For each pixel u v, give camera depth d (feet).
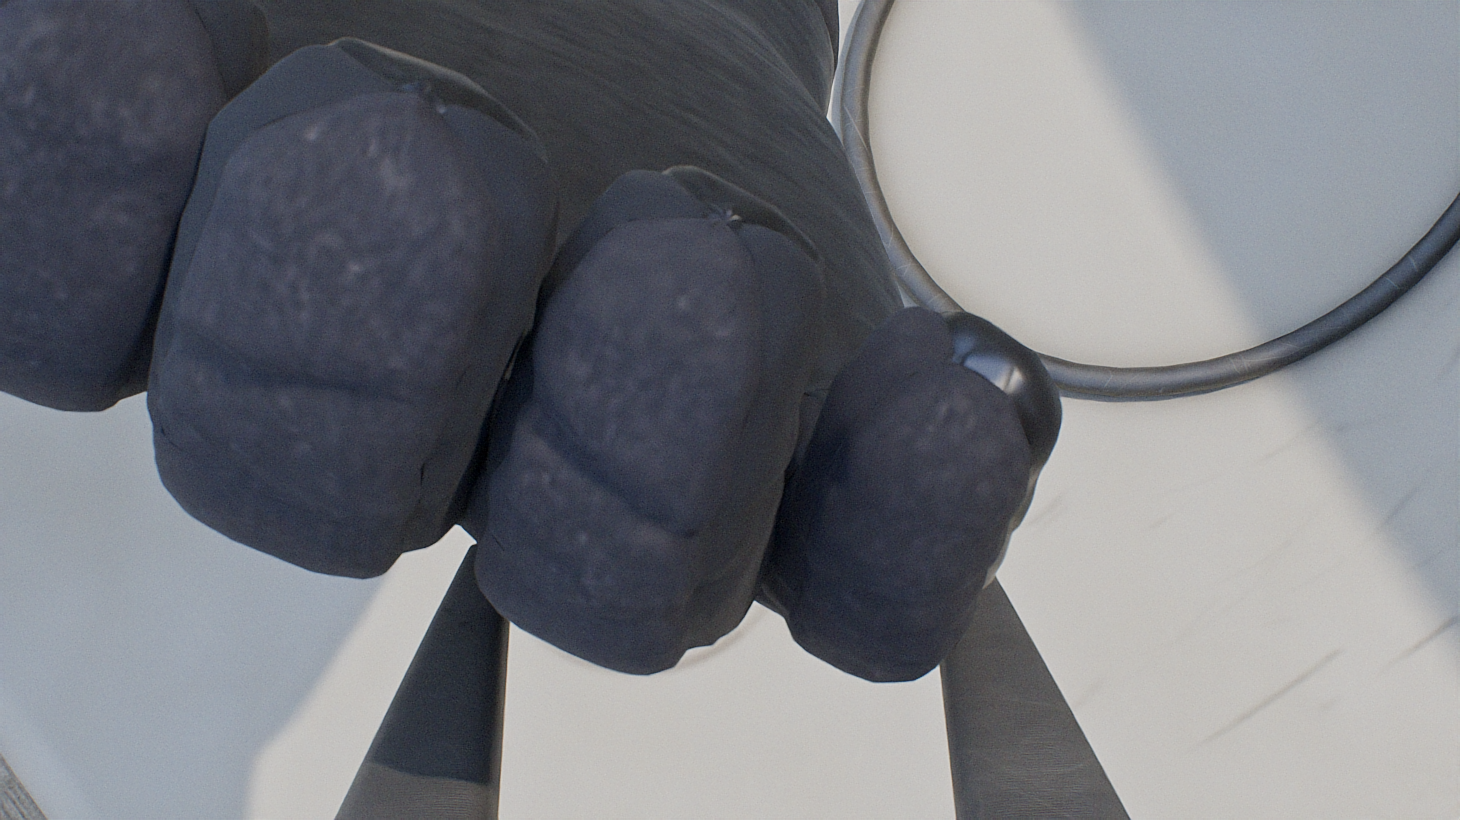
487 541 0.824
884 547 0.820
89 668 2.086
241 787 2.051
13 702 2.086
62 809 2.066
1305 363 2.068
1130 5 2.159
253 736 2.060
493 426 0.805
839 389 0.817
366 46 0.750
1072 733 0.949
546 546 0.792
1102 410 2.072
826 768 2.017
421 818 0.921
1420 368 2.059
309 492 0.780
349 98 0.731
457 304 0.728
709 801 2.018
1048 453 0.821
